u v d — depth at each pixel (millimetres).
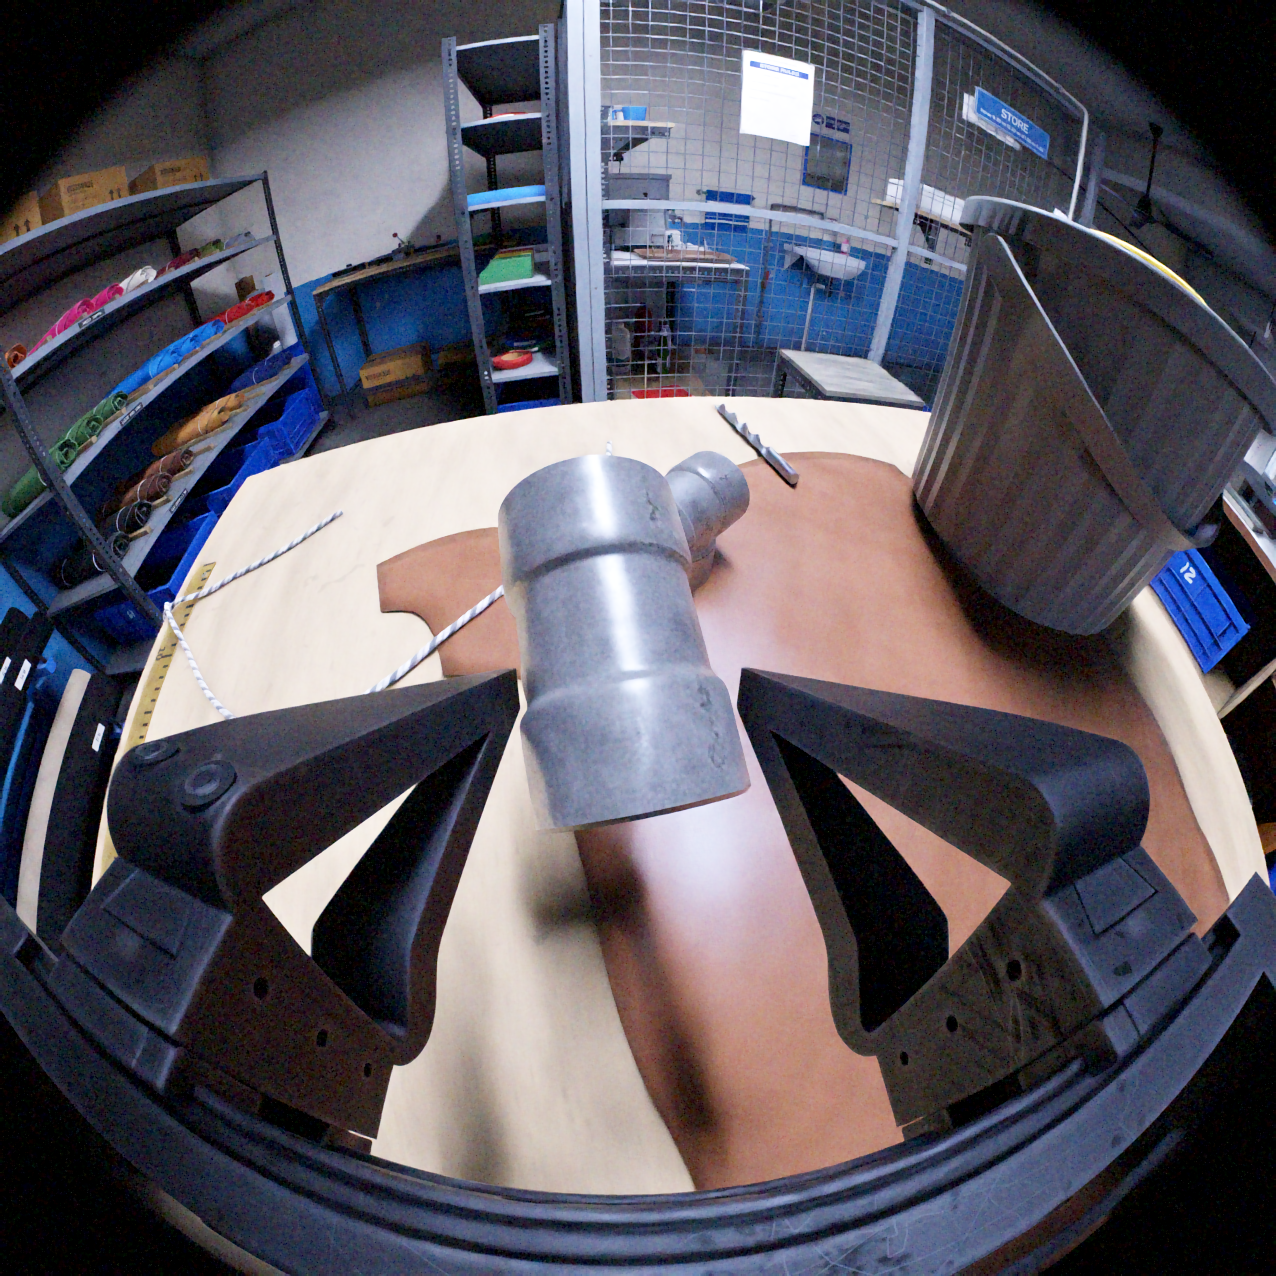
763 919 161
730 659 236
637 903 167
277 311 1779
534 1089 119
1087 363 123
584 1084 122
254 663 235
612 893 169
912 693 222
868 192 1854
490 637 244
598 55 497
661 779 76
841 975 52
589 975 151
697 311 2637
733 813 189
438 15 641
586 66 524
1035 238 104
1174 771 170
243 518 331
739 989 144
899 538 297
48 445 648
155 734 198
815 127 1497
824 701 64
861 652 239
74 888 505
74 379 690
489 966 151
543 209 1936
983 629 249
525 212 1932
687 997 143
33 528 647
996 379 184
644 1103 117
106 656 1092
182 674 228
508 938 158
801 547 288
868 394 1071
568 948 157
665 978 148
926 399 2555
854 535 297
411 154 1433
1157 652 238
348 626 252
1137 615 264
